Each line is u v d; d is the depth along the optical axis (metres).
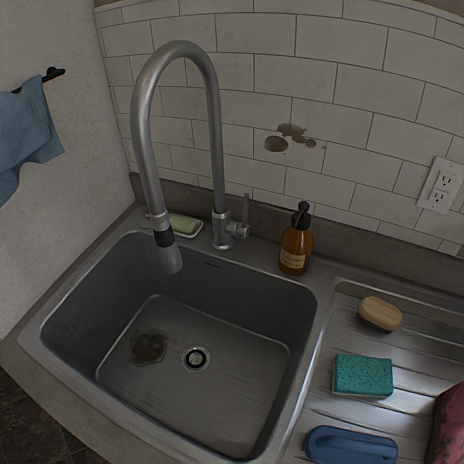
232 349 0.815
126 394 0.719
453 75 0.321
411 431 0.371
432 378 0.435
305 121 0.503
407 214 0.521
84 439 0.397
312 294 0.612
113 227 0.800
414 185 0.476
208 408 0.690
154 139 0.699
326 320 0.556
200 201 0.760
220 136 0.520
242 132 0.580
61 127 0.563
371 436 0.349
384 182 0.505
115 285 0.789
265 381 0.737
